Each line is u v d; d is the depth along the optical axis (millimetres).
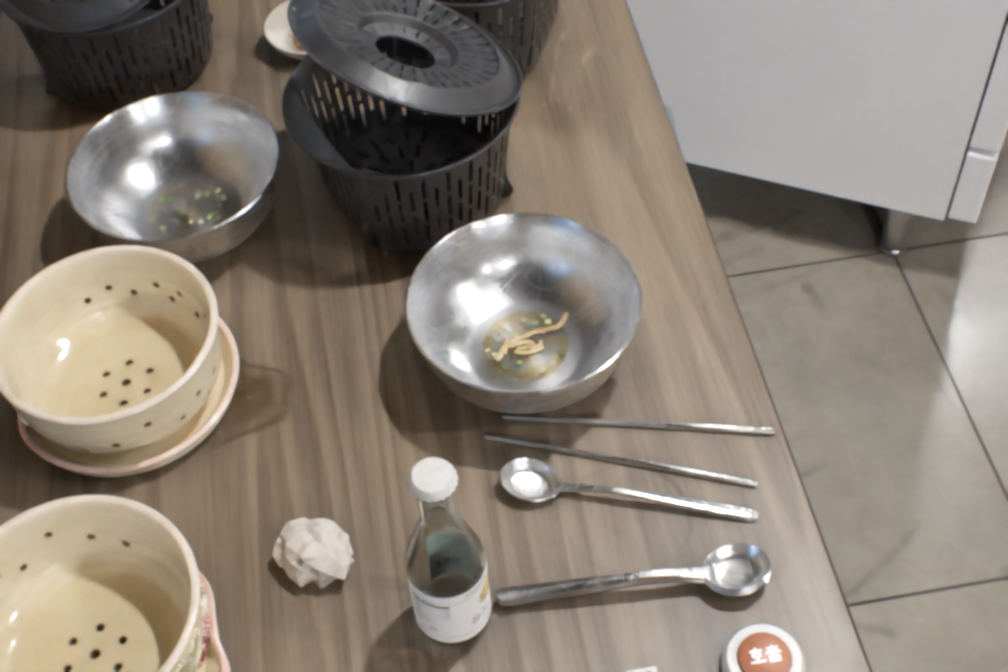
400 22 1239
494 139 1198
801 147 2045
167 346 1202
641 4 1952
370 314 1237
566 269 1220
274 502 1115
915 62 1857
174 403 1095
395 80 1130
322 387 1187
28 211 1339
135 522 1022
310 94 1288
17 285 1278
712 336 1204
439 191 1211
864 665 1004
